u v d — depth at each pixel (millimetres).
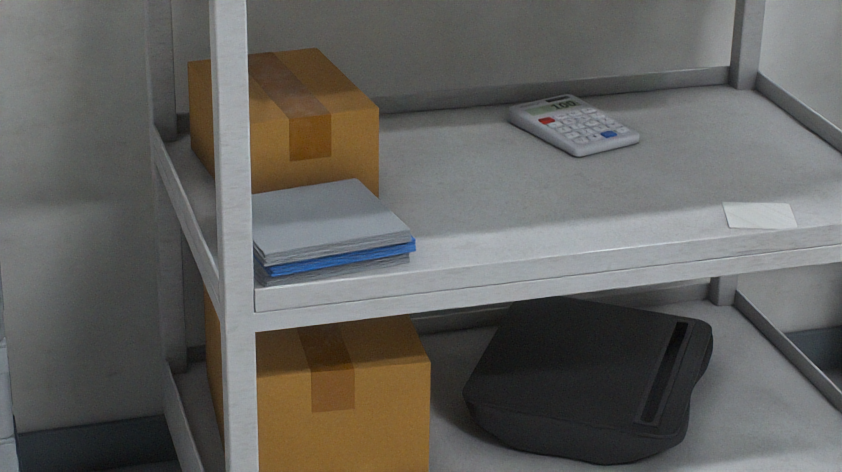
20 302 2306
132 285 2342
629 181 2044
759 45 2315
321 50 2284
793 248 1880
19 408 2367
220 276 1720
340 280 1741
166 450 2443
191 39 2228
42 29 2169
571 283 1818
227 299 1714
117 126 2247
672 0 2399
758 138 2175
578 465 2083
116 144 2256
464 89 2249
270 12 2244
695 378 2169
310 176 1941
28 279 2296
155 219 2187
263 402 1930
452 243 1882
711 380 2274
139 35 2207
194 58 2239
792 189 2030
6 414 1946
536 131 2162
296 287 1730
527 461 2089
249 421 1776
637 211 1966
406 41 2312
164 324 2232
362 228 1812
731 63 2341
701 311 2451
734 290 2461
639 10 2391
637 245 1825
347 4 2269
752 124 2219
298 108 1933
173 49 2227
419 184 2027
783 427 2170
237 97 1633
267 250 1760
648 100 2292
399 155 2106
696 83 2341
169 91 2110
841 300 2686
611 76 2301
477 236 1899
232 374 1749
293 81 2012
